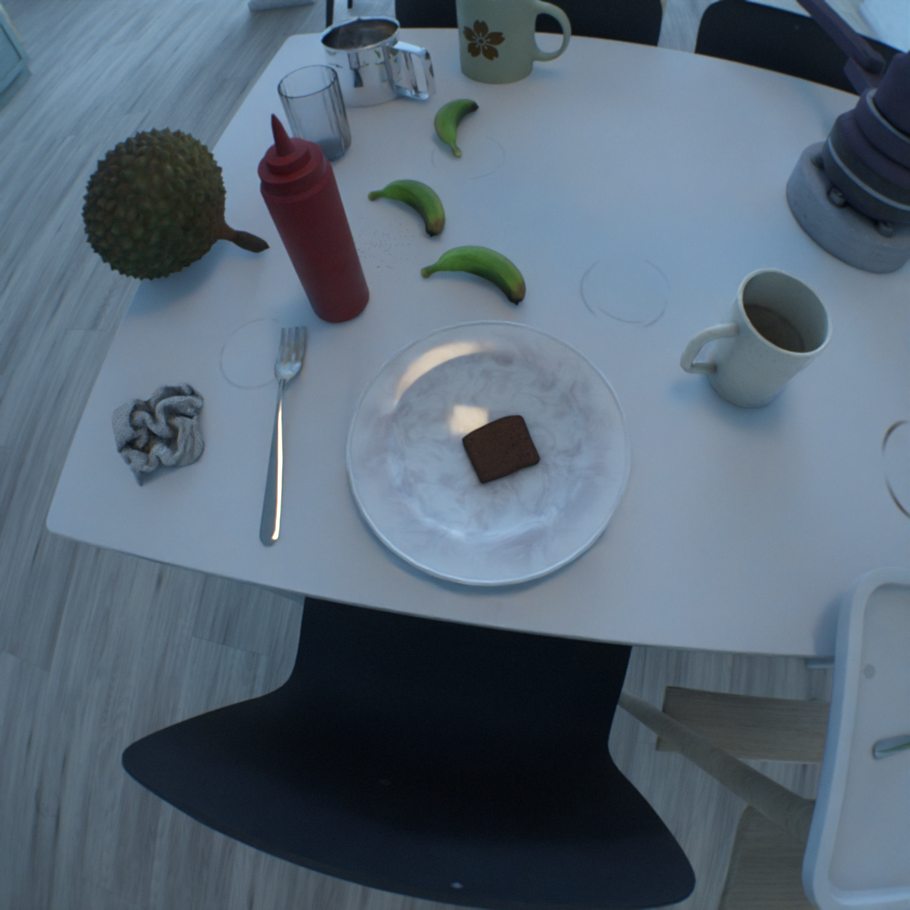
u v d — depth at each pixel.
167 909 0.909
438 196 0.527
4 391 1.429
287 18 2.110
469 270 0.498
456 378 0.467
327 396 0.476
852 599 0.335
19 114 2.116
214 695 1.091
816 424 0.439
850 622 0.329
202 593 1.175
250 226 0.561
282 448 0.461
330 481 0.448
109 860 0.949
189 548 0.434
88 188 0.440
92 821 0.983
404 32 0.700
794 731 0.716
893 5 1.782
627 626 0.392
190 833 0.978
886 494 0.411
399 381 0.457
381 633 0.707
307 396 0.478
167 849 0.963
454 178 0.565
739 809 0.936
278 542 0.432
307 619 0.708
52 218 1.710
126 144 0.425
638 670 1.063
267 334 0.505
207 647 1.130
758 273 0.386
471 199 0.551
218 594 1.172
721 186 0.547
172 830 0.980
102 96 2.029
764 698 0.741
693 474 0.431
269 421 0.471
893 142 0.382
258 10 2.185
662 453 0.439
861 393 0.447
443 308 0.502
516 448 0.436
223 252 0.550
